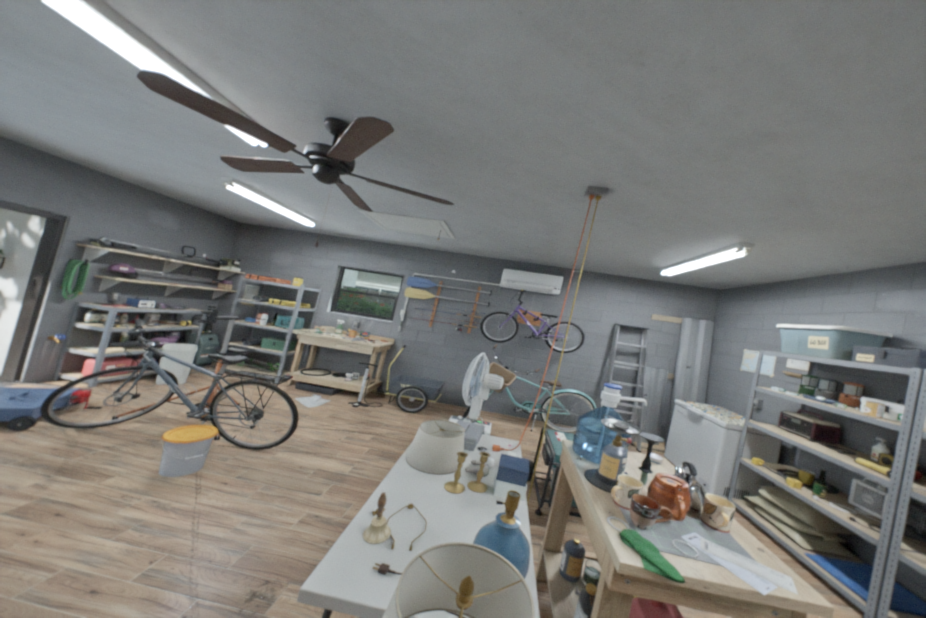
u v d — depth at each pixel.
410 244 4.501
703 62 0.933
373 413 3.668
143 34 1.165
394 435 3.155
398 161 1.904
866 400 1.980
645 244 2.792
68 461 2.008
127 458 2.131
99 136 2.244
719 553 0.976
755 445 2.819
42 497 1.688
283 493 2.021
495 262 4.527
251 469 2.223
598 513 1.096
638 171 1.596
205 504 1.820
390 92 1.285
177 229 4.013
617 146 1.413
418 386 3.956
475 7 0.873
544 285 4.249
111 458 2.105
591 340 4.370
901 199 1.483
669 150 1.383
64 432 2.321
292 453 2.519
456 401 4.462
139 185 3.500
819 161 1.301
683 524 1.106
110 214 3.340
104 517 1.620
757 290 3.632
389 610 0.472
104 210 3.286
